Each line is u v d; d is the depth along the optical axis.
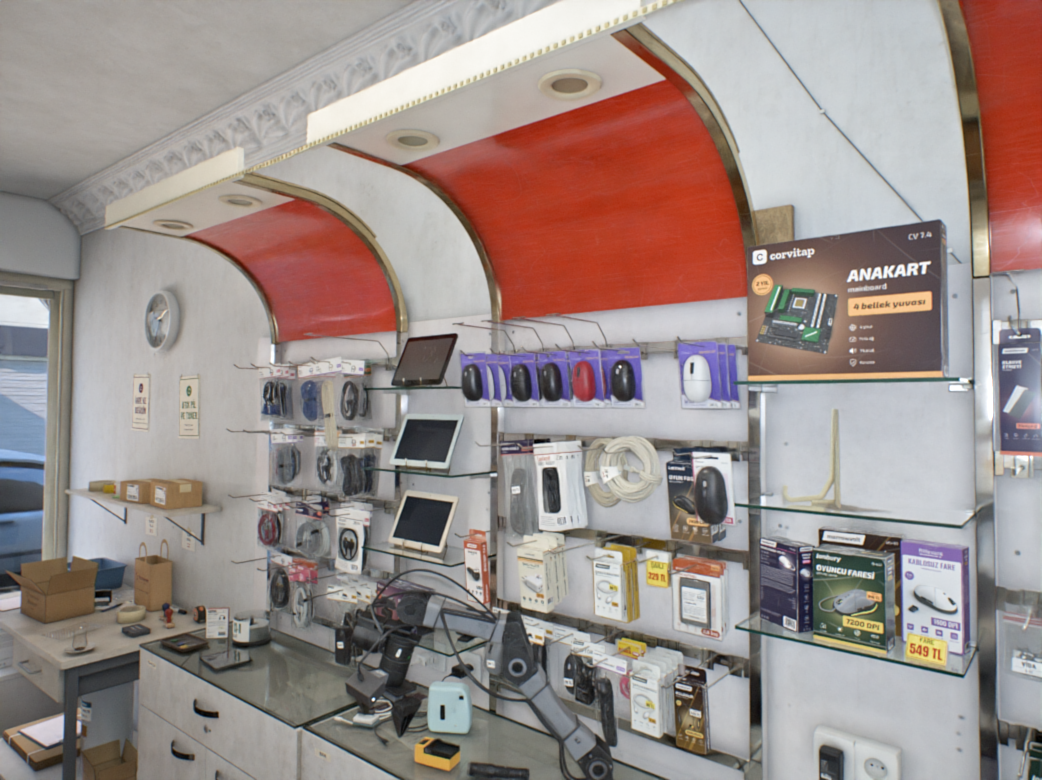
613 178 1.600
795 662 1.474
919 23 1.377
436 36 2.147
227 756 2.093
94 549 3.974
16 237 3.990
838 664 1.420
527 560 1.745
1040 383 1.194
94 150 3.293
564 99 1.328
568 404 1.745
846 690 1.409
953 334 1.308
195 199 2.015
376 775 1.674
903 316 1.200
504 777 1.599
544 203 1.751
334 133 1.518
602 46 1.143
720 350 1.497
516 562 1.967
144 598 3.217
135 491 3.178
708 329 1.620
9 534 6.676
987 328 1.250
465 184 1.788
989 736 1.231
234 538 2.992
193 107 2.808
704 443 1.594
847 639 1.257
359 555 2.134
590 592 1.807
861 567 1.244
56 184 3.810
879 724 1.369
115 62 2.440
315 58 2.387
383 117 1.412
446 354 2.040
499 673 1.865
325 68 2.414
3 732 3.378
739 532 1.560
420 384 2.048
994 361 1.266
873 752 1.337
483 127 1.480
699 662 1.611
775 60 1.558
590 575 1.808
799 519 1.477
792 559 1.338
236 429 3.007
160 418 3.481
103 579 3.512
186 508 3.017
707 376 1.451
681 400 1.659
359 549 2.136
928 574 1.252
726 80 1.630
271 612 2.714
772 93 1.560
